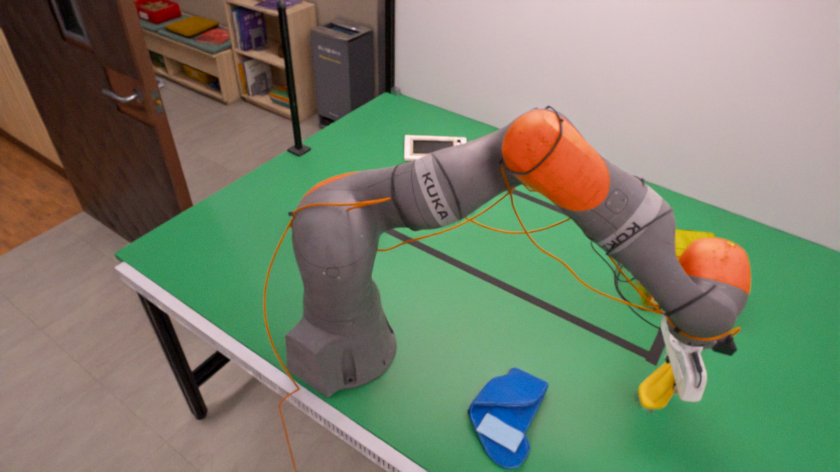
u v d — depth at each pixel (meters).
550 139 0.859
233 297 1.416
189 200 2.216
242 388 2.199
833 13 1.338
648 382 1.148
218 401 2.150
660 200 0.933
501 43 1.921
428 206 0.962
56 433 2.017
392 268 1.517
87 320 2.431
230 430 2.058
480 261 1.550
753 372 1.288
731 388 1.253
